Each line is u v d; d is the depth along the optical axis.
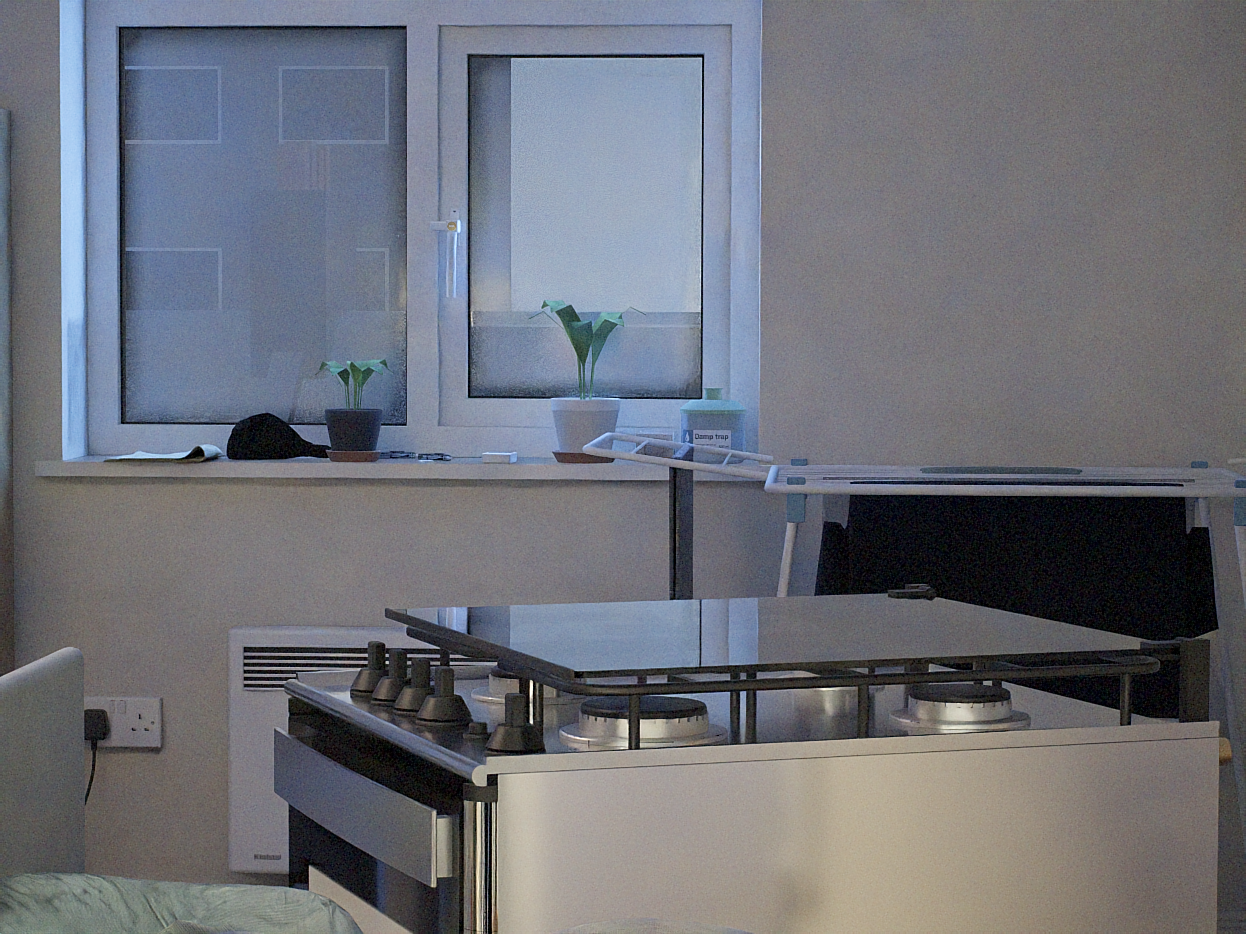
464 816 2.073
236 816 5.362
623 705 2.225
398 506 5.403
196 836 5.454
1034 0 5.292
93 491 5.433
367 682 2.453
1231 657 5.330
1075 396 5.323
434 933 2.135
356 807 2.238
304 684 2.489
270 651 5.342
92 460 5.434
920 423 5.341
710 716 2.343
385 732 2.249
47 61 5.399
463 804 2.079
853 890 2.157
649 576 5.383
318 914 1.366
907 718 2.304
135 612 5.440
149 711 5.419
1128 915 2.234
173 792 5.452
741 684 2.150
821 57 5.319
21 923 1.424
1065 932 2.216
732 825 2.123
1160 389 5.314
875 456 5.349
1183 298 5.304
